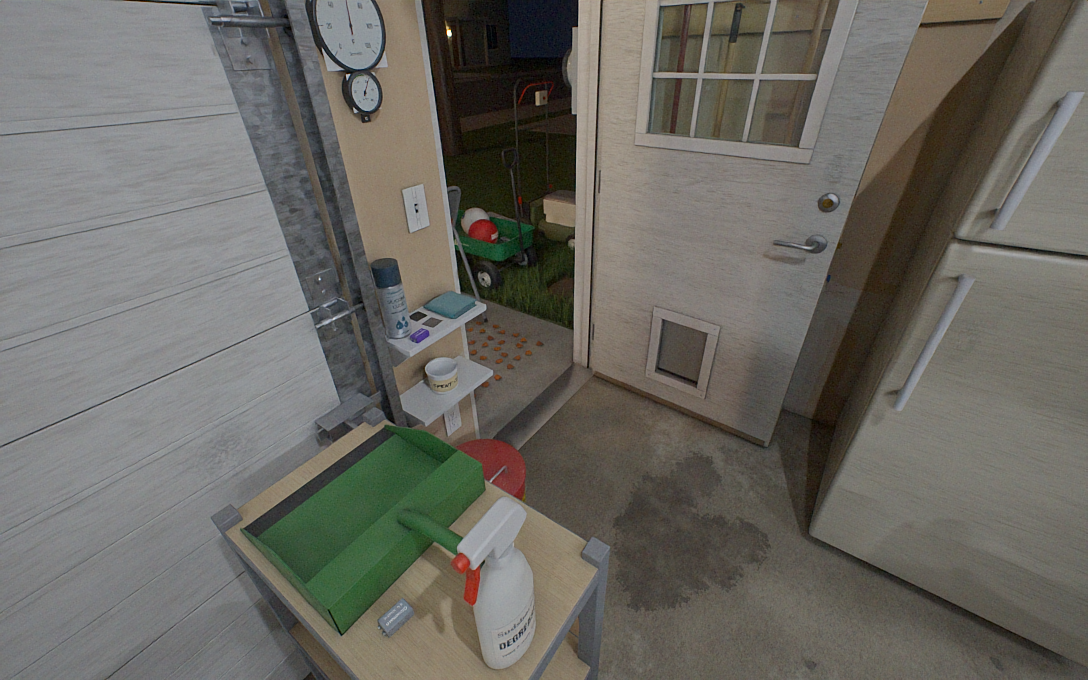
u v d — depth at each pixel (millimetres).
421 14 1072
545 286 3215
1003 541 1274
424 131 1175
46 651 826
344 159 1027
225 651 1114
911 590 1545
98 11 641
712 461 2018
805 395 2185
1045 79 868
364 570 689
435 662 652
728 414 2097
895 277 1760
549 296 3143
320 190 1004
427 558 782
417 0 1054
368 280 1037
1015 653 1398
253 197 855
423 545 784
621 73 1709
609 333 2322
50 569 791
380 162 1101
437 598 726
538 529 823
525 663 647
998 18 1347
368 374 1270
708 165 1666
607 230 2056
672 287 1983
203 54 739
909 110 1530
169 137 735
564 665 960
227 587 1064
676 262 1918
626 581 1586
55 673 848
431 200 1263
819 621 1468
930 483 1312
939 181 1566
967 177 1169
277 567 762
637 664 1379
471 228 3258
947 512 1322
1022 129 910
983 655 1393
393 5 1012
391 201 1160
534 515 847
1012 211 925
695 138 1648
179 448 886
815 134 1424
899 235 1694
